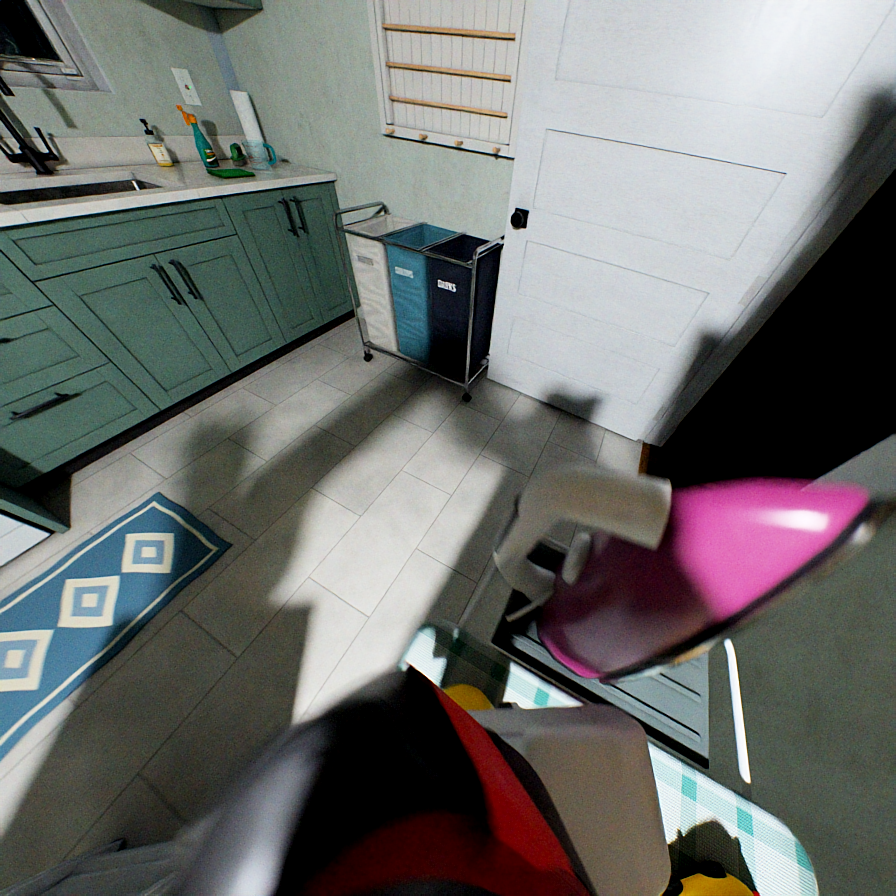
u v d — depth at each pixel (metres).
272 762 0.065
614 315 1.390
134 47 1.259
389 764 0.066
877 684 0.311
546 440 1.722
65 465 1.254
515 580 0.309
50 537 1.109
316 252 1.828
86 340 1.125
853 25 0.686
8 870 0.643
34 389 1.057
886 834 0.260
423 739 0.075
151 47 1.298
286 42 1.370
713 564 0.147
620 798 0.117
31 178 1.104
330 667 0.955
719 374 1.374
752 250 1.019
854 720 0.316
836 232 0.934
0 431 1.028
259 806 0.061
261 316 1.688
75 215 0.969
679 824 0.225
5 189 1.066
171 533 1.168
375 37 1.189
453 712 0.085
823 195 0.894
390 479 1.446
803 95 0.780
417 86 1.265
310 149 1.667
